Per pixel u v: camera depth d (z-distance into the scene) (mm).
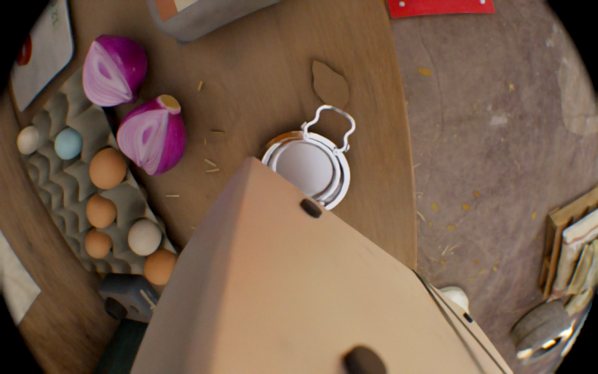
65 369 302
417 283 86
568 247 956
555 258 1109
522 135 948
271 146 251
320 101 236
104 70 196
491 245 1279
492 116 945
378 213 286
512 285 1420
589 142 837
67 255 404
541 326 1343
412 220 284
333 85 224
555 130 882
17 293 260
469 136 1015
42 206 361
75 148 259
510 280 1398
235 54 223
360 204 284
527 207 1120
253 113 251
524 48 750
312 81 228
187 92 247
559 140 899
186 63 232
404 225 289
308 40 209
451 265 1388
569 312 1436
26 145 257
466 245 1303
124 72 188
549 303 1436
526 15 666
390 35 196
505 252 1289
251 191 53
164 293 61
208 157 282
